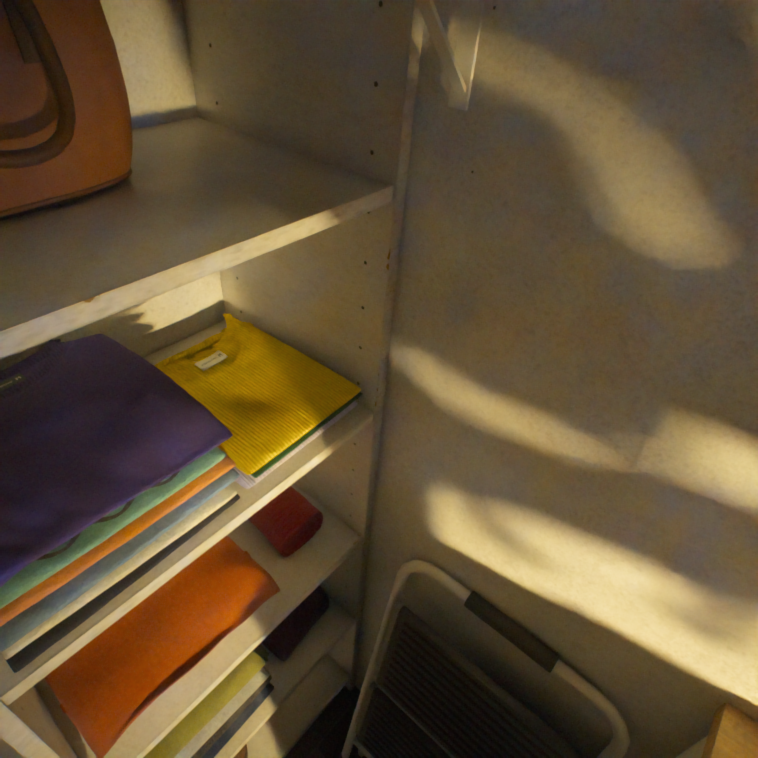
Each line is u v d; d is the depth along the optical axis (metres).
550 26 0.407
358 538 0.966
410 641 0.912
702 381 0.454
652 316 0.457
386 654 0.973
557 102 0.429
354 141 0.560
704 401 0.461
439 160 0.525
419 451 0.767
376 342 0.688
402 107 0.503
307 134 0.600
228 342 0.801
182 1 0.636
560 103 0.428
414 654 0.917
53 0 0.396
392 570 0.994
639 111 0.394
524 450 0.629
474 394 0.641
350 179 0.560
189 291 0.845
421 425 0.737
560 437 0.584
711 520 0.509
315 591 1.143
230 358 0.774
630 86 0.391
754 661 0.550
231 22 0.599
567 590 0.693
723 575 0.528
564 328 0.519
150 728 0.718
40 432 0.518
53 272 0.376
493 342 0.585
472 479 0.717
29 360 0.644
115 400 0.559
